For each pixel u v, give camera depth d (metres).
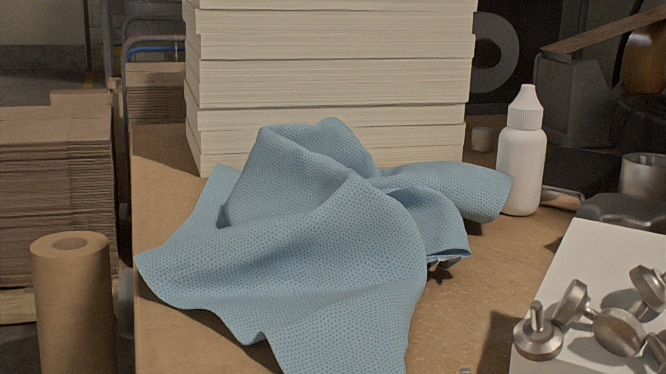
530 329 0.291
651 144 0.626
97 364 1.726
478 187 0.483
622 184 0.517
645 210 0.431
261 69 0.593
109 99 2.897
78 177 2.171
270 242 0.384
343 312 0.346
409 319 0.355
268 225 0.390
